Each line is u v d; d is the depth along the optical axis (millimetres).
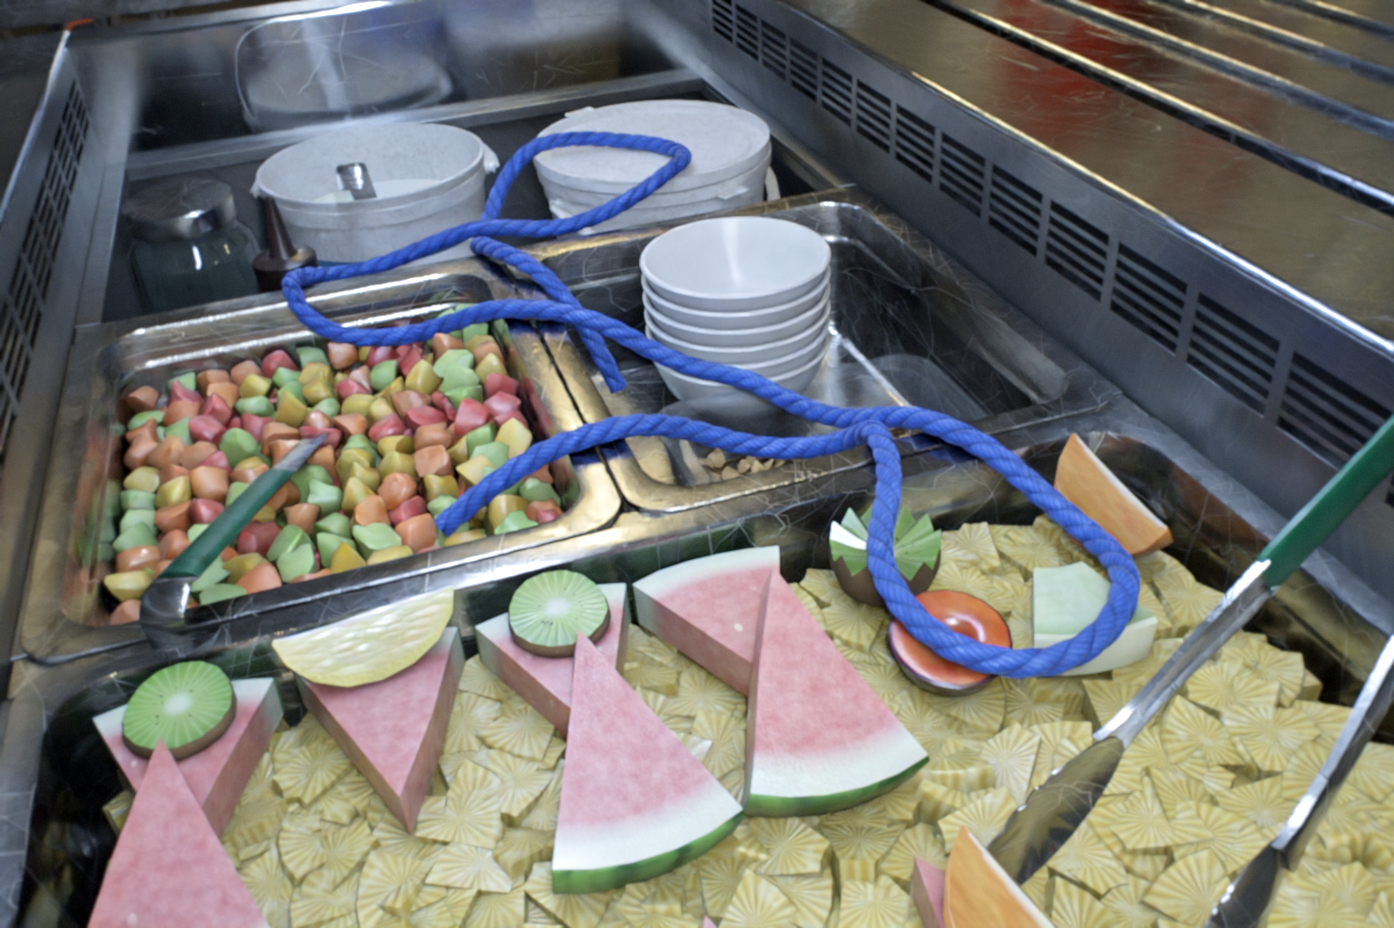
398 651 495
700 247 828
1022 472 576
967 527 594
